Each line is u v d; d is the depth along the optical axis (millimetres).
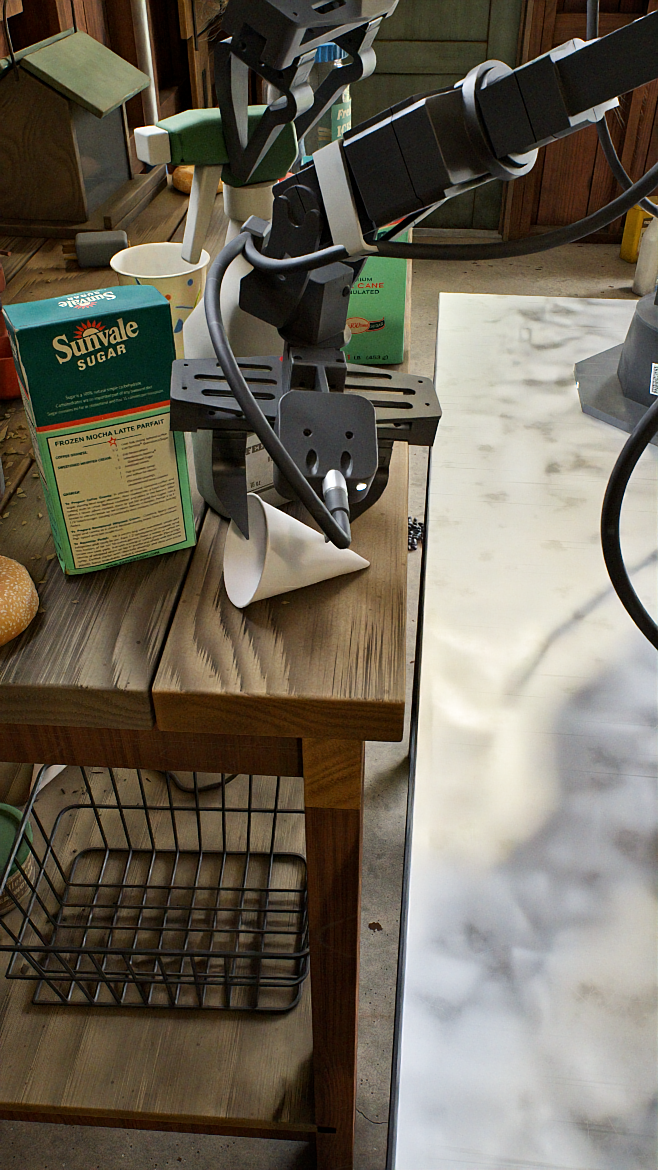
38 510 696
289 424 443
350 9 480
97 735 644
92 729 640
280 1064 991
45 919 1124
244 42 484
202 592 620
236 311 600
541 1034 422
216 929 1104
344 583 627
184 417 518
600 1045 419
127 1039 1012
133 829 1226
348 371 550
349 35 542
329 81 561
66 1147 1112
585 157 3482
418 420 524
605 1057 414
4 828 1132
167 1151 1109
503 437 842
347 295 495
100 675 559
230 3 452
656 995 437
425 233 3661
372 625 594
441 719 573
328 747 599
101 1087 973
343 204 419
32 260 1107
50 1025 1024
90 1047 1005
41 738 650
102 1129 1128
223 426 525
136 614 603
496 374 941
